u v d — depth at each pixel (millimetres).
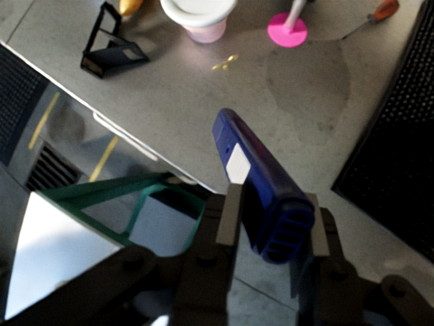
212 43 386
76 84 395
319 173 383
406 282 67
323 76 380
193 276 68
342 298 63
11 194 1340
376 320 64
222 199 108
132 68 391
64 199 462
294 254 90
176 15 289
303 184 384
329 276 70
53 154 1445
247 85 385
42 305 53
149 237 1053
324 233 88
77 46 394
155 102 390
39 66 397
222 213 94
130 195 1309
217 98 387
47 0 395
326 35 379
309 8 379
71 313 53
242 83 385
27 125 1331
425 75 367
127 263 68
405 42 373
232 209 96
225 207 97
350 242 383
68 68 395
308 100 381
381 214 369
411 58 368
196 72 387
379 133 373
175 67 388
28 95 1325
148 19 389
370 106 378
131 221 1169
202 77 387
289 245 89
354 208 382
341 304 62
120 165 1308
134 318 74
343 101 379
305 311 77
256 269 1293
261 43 383
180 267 77
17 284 416
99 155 1312
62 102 1316
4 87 1326
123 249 74
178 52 388
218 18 289
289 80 382
